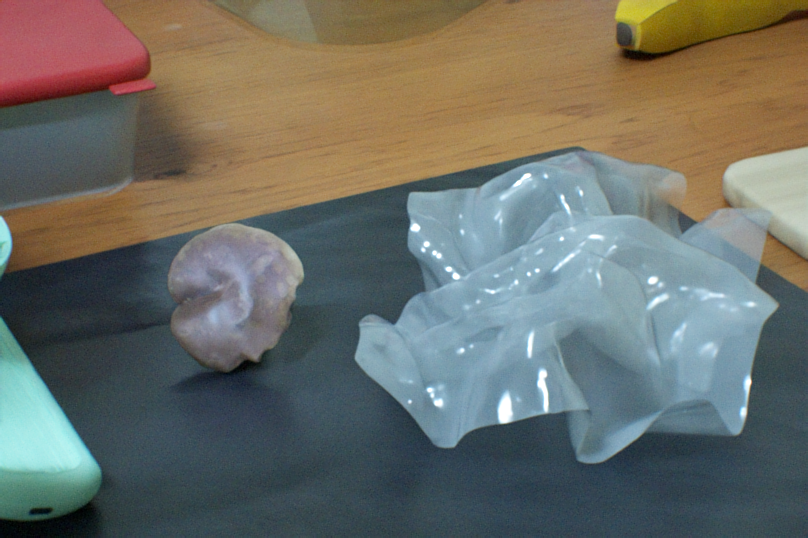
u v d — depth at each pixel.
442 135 0.942
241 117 0.964
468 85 1.002
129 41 0.865
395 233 0.840
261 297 0.724
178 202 0.873
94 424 0.698
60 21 0.892
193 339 0.726
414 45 1.057
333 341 0.753
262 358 0.741
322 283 0.798
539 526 0.638
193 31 1.080
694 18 1.045
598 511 0.645
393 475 0.667
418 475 0.666
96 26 0.884
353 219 0.853
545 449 0.681
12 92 0.822
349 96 0.989
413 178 0.895
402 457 0.677
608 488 0.658
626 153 0.921
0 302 0.784
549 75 1.015
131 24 1.092
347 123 0.956
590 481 0.662
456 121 0.958
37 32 0.878
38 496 0.624
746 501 0.649
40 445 0.640
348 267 0.811
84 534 0.634
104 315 0.774
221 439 0.688
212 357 0.725
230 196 0.879
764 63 1.031
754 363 0.734
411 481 0.663
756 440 0.684
